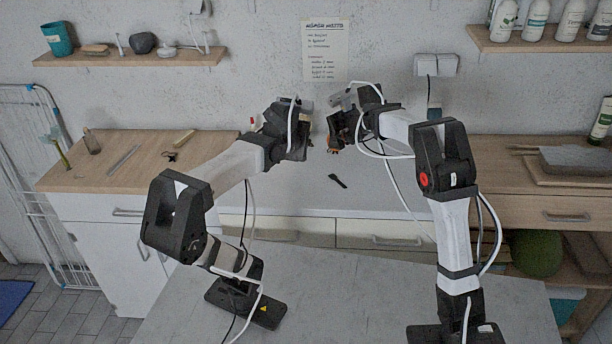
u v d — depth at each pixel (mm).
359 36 1212
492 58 1216
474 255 1423
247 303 882
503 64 1225
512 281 948
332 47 1240
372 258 1021
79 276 2030
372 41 1217
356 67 1274
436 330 845
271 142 761
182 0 1193
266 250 1057
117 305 1681
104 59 1216
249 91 1362
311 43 1238
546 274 1429
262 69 1308
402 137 822
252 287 849
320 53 1255
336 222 1155
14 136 1582
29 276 2044
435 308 898
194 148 1379
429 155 700
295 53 1263
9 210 1865
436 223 759
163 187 613
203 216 623
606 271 1394
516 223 1231
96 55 1246
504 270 1444
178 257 601
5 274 2060
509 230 1627
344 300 925
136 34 1212
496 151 1291
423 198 1124
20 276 2046
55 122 1467
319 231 1158
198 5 1129
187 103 1414
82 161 1343
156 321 901
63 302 1908
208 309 921
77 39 1301
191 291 962
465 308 743
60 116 1500
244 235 1199
